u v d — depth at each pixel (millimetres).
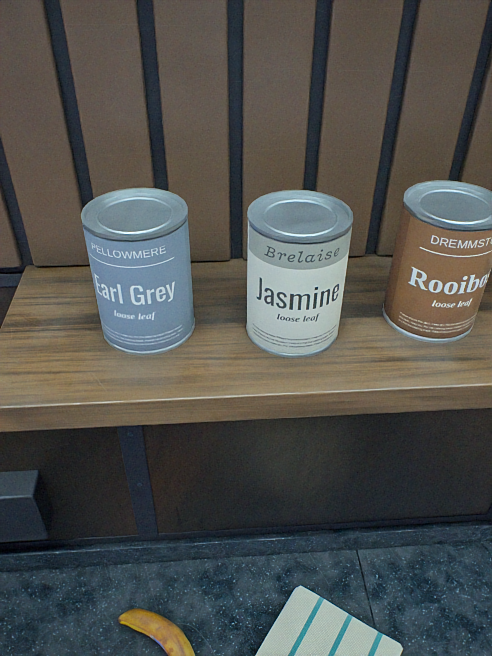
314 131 564
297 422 826
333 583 979
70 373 500
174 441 832
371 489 940
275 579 984
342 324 556
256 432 833
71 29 485
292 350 513
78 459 842
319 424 832
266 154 565
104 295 490
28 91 513
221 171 572
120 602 951
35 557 968
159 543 979
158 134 555
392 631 918
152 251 456
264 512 959
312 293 475
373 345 532
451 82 535
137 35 492
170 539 985
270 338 512
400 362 514
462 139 580
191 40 497
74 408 474
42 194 574
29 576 984
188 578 984
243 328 550
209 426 818
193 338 538
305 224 469
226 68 513
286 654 859
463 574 993
